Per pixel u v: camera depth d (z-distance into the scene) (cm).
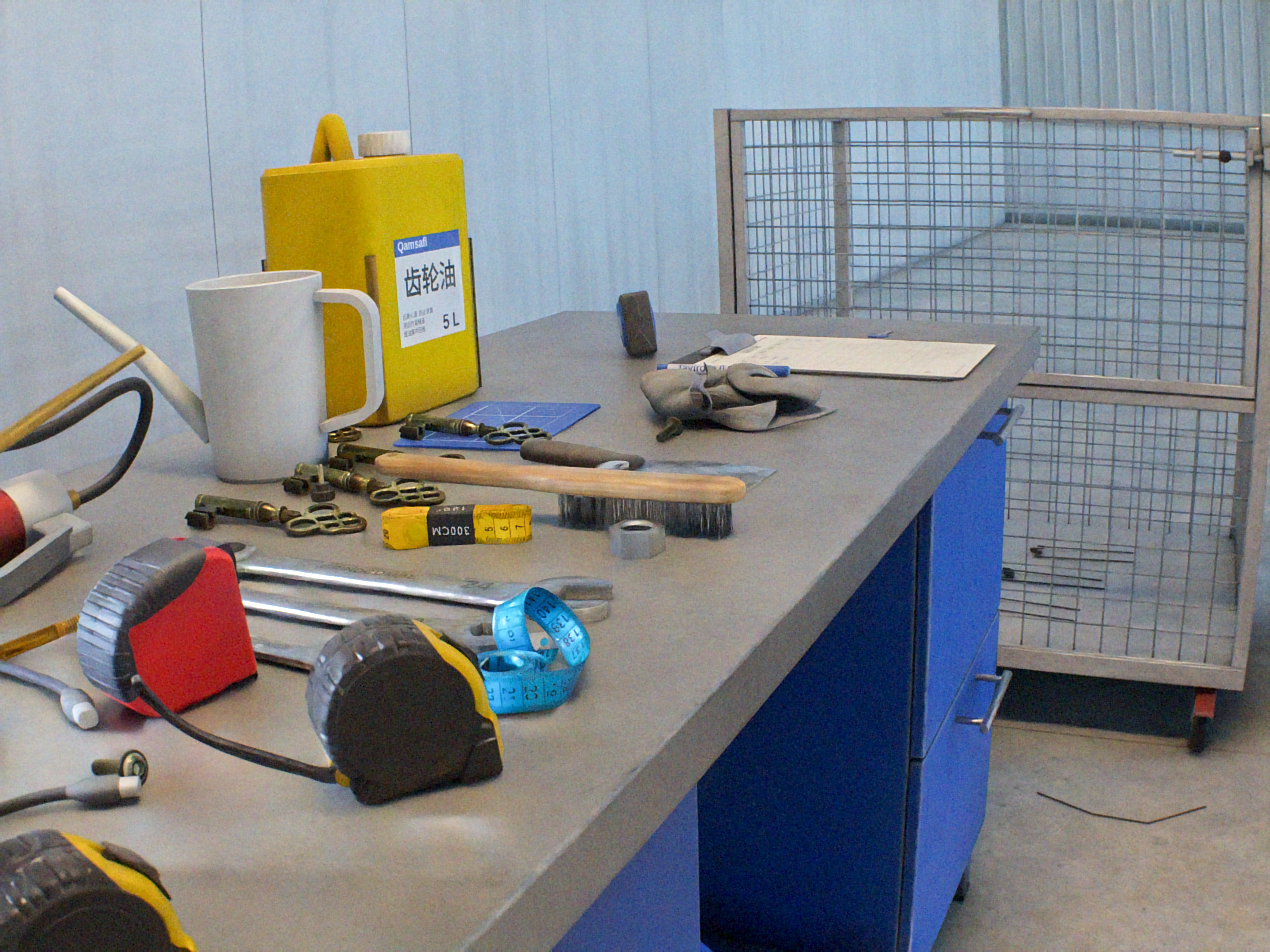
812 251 794.3
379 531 86.2
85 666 57.1
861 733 132.2
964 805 160.2
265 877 44.7
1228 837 188.9
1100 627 231.2
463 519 82.0
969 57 1258.4
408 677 49.2
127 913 33.8
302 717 58.1
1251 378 195.2
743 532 82.5
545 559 79.0
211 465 107.0
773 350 146.6
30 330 272.5
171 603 57.3
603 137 524.5
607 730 55.9
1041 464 417.7
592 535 83.3
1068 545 278.0
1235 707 233.9
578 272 514.2
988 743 174.4
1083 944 167.0
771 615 68.2
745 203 227.3
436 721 50.1
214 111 319.9
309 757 54.1
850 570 80.3
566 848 46.8
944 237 1167.4
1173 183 1397.9
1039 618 224.1
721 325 169.3
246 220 336.5
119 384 83.7
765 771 138.5
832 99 816.5
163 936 34.8
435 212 121.3
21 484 81.3
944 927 175.3
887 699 129.9
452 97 421.3
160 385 102.5
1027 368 150.9
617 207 541.5
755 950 143.8
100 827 48.0
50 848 33.7
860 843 135.7
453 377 126.7
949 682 139.7
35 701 60.0
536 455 100.0
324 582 75.0
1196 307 774.8
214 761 53.8
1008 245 1202.0
